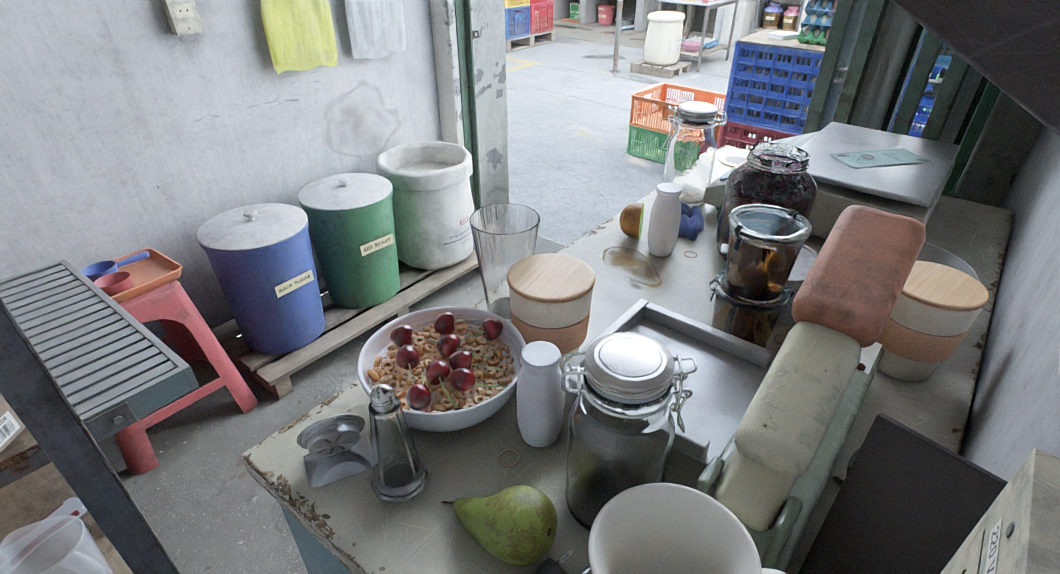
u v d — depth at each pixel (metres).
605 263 0.829
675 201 0.798
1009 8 0.164
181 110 1.661
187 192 1.754
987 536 0.235
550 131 4.014
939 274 0.598
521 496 0.432
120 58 1.508
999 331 0.651
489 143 2.612
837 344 0.419
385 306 2.084
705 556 0.377
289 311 1.783
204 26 1.632
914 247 0.441
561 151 3.682
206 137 1.741
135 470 1.552
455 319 0.631
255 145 1.868
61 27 1.399
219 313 1.978
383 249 1.993
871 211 0.465
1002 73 0.171
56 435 0.461
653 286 0.779
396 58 2.174
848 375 0.412
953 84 1.028
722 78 5.373
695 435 0.484
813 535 0.469
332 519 0.477
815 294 0.434
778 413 0.400
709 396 0.546
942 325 0.565
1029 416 0.399
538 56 6.095
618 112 4.414
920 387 0.617
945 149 0.937
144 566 0.567
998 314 0.708
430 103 2.384
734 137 3.004
